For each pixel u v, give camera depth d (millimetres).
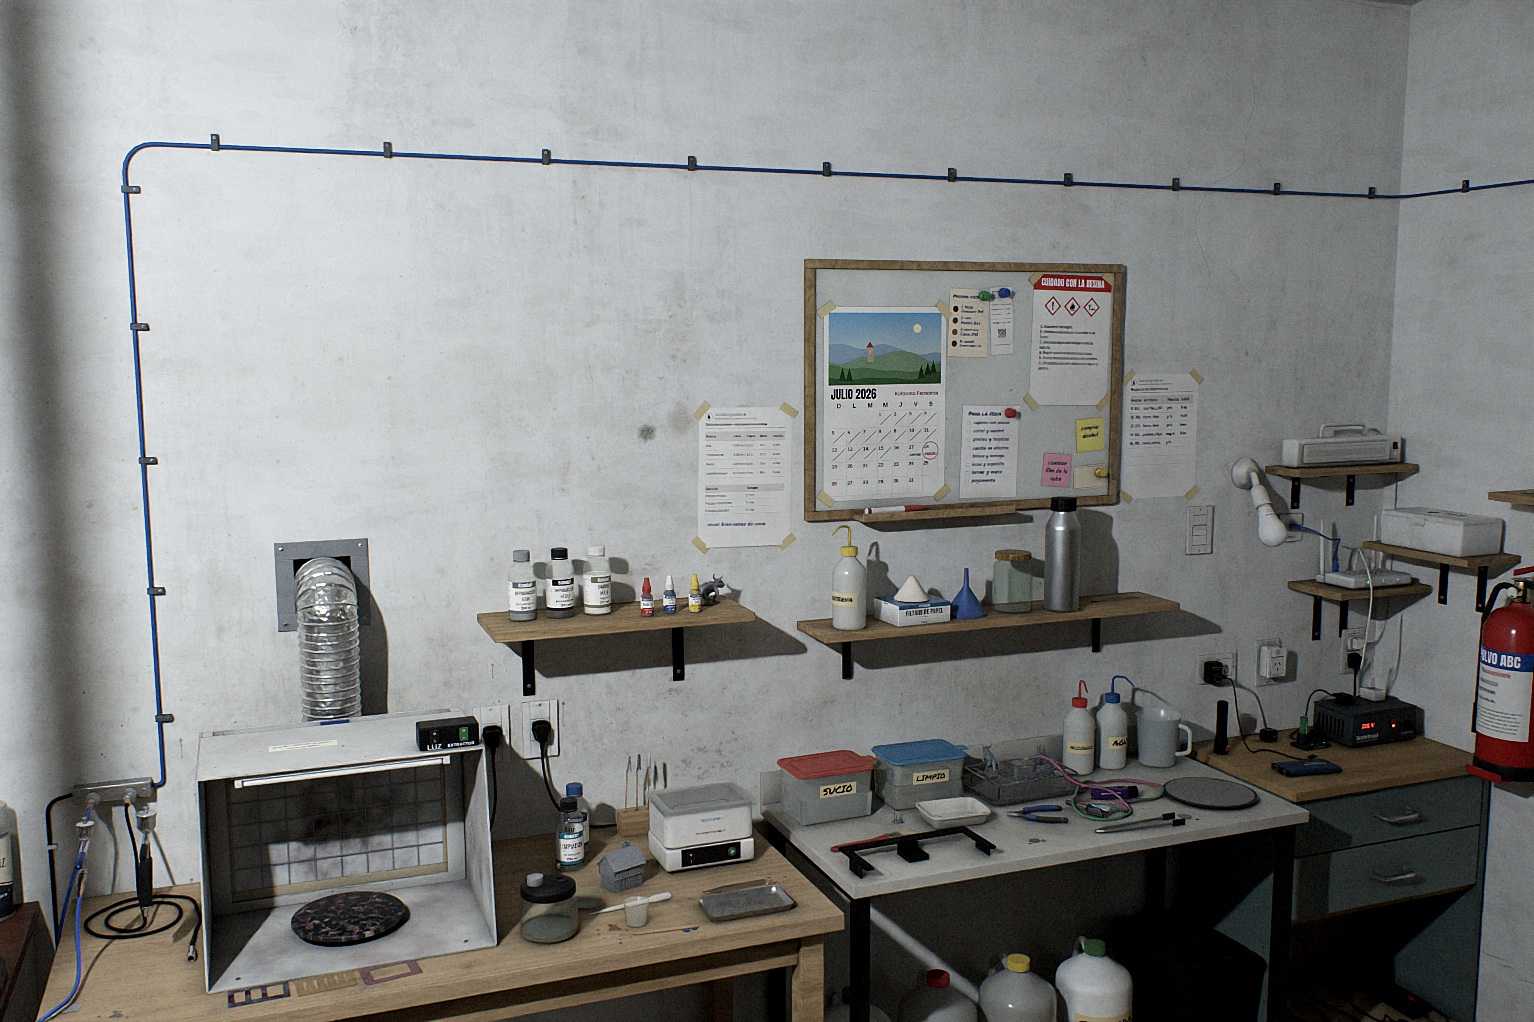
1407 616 3449
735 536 2855
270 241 2457
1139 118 3097
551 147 2621
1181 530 3280
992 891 3205
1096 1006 2945
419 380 2583
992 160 2973
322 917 2308
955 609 2954
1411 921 3446
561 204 2641
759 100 2762
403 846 2481
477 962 2196
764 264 2809
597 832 2770
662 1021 2931
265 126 2431
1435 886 3204
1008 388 3043
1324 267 3343
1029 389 3063
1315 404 3385
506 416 2651
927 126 2906
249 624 2523
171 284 2406
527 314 2643
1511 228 3112
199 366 2439
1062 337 3078
